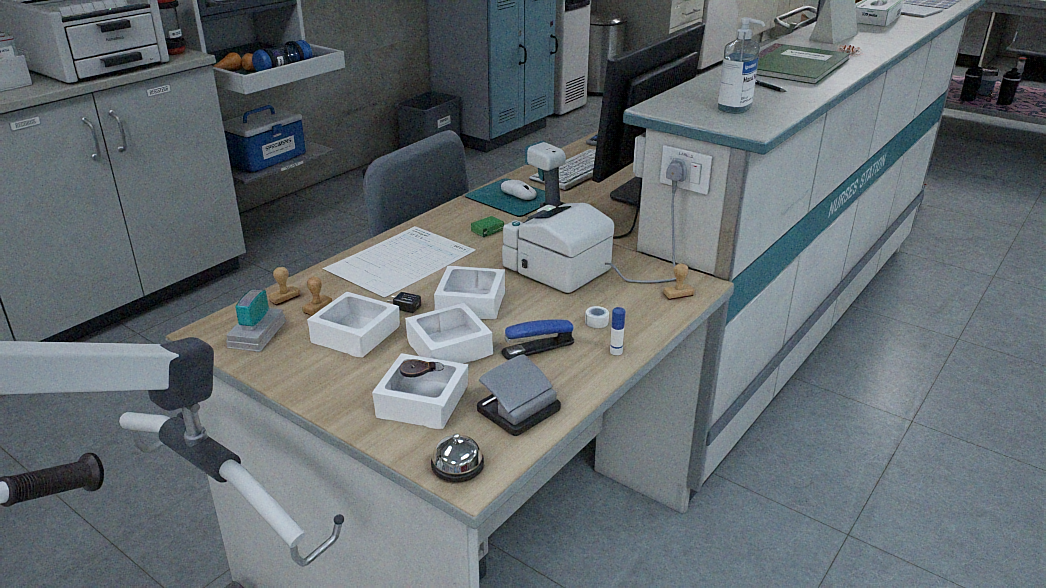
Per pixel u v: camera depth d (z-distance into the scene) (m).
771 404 2.689
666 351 1.659
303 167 4.204
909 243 3.713
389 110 4.564
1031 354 2.943
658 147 1.855
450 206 2.234
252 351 1.625
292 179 4.171
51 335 2.861
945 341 3.016
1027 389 2.763
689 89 2.003
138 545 2.163
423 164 2.293
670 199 1.890
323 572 1.674
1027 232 3.814
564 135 4.972
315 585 1.724
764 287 2.144
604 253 1.865
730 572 2.089
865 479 2.384
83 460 1.276
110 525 2.224
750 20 1.764
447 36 4.534
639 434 2.244
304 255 3.600
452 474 1.301
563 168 2.428
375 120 4.503
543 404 1.435
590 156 2.514
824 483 2.370
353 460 1.419
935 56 2.907
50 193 2.713
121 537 2.187
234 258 3.464
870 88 2.355
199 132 3.079
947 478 2.389
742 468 2.424
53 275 2.803
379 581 1.538
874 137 2.563
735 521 2.241
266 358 1.604
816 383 2.790
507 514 2.020
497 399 1.405
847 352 2.952
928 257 3.594
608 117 2.005
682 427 2.139
